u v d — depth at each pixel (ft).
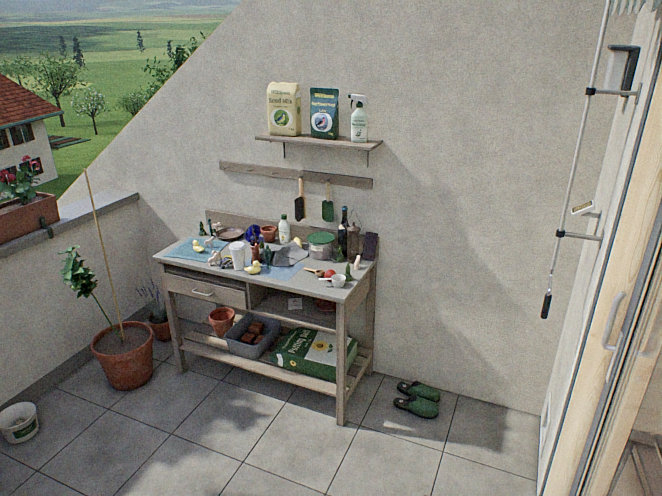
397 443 8.654
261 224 9.955
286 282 8.213
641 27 5.767
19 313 9.057
